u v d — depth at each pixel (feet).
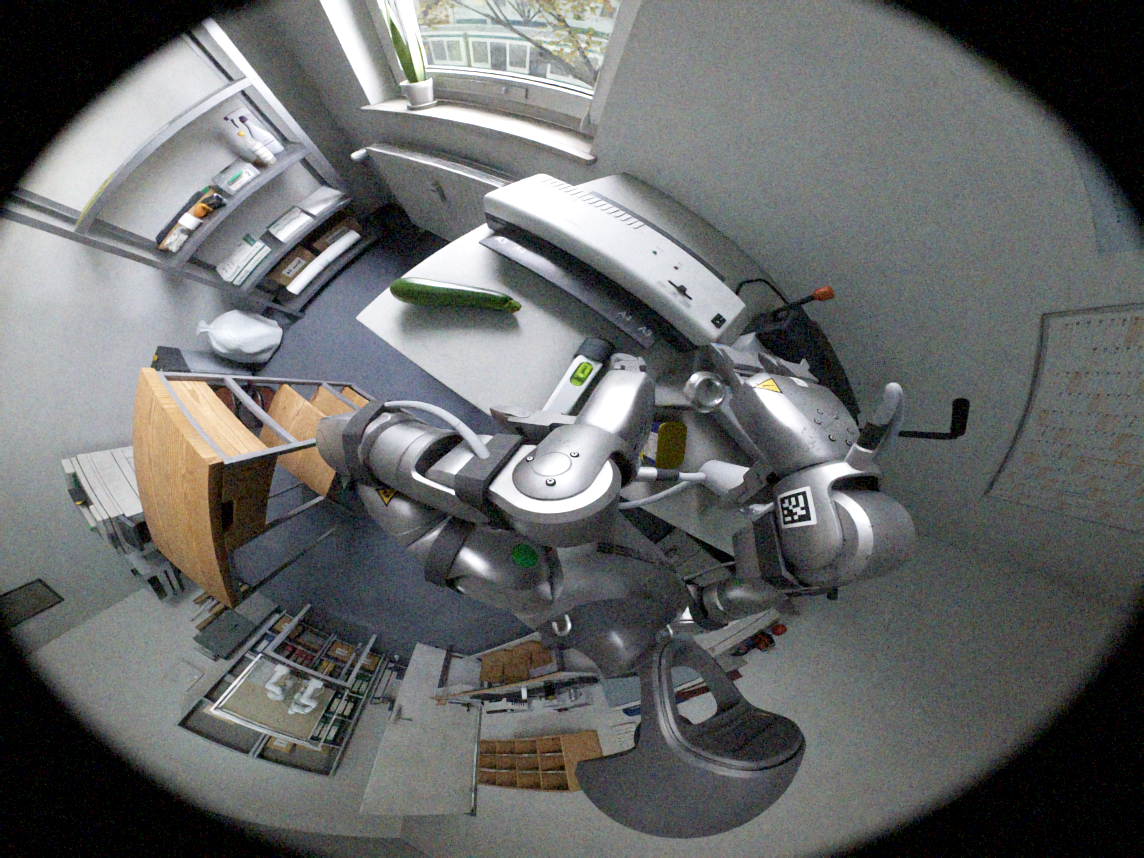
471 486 0.291
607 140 0.662
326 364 3.244
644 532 4.783
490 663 3.784
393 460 0.346
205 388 0.832
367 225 2.552
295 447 1.319
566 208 0.686
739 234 1.044
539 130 0.710
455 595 4.347
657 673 0.215
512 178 1.241
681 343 1.054
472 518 0.327
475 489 0.288
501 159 1.100
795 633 1.713
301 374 3.147
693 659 0.286
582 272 0.904
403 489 0.345
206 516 0.534
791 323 0.867
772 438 0.326
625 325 0.968
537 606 0.431
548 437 0.394
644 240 0.761
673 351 1.165
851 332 1.067
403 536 0.420
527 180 0.624
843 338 1.171
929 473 1.003
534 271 0.873
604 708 1.860
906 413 1.033
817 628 1.527
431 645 4.581
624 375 0.520
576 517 0.254
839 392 1.010
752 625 1.712
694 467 1.288
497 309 0.941
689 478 0.411
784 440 0.303
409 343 0.959
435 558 0.410
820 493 0.213
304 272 2.280
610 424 0.416
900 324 0.676
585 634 0.409
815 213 0.539
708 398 0.850
